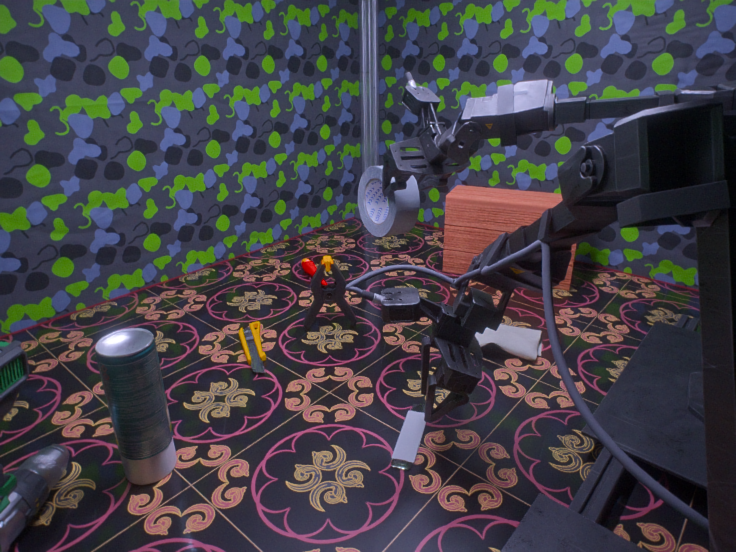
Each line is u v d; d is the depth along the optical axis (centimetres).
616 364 84.7
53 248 96.7
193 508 58.1
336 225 155.0
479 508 57.9
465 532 55.0
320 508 58.0
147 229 110.2
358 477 62.3
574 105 61.2
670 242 111.3
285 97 130.0
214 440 68.4
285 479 62.1
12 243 91.3
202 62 110.6
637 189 26.1
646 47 103.4
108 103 98.0
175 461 64.0
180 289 112.9
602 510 54.2
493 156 132.9
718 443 25.4
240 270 122.8
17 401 76.4
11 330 94.6
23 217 91.7
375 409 74.3
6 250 90.9
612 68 108.5
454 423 71.3
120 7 95.5
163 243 113.9
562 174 33.0
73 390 78.8
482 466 63.9
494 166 133.5
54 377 82.1
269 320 99.4
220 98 116.0
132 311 103.2
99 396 77.4
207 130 115.4
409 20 137.1
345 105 147.1
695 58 98.6
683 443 62.4
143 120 103.9
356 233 147.9
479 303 58.2
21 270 93.5
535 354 85.1
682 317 93.5
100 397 77.2
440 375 59.6
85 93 94.5
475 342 64.7
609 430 64.6
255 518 56.8
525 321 98.6
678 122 25.7
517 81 122.8
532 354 84.9
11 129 87.1
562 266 50.6
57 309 100.0
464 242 116.3
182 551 53.1
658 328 88.6
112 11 94.6
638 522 56.1
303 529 55.5
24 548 53.5
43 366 85.0
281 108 129.9
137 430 58.0
